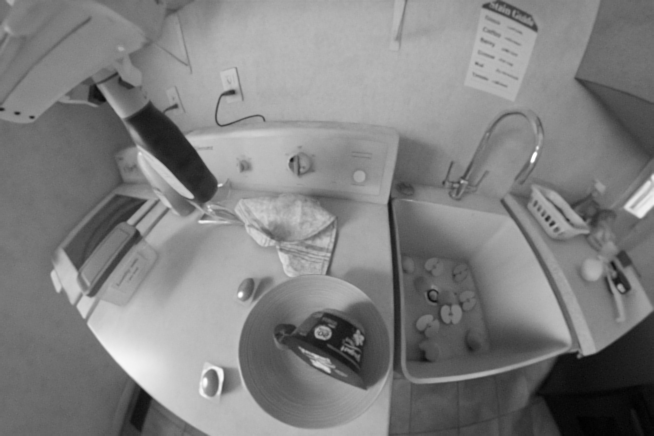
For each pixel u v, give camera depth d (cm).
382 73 36.1
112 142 47.1
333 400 14.6
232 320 22.8
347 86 40.2
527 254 37.8
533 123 20.3
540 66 20.7
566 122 26.5
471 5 17.9
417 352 44.4
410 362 39.6
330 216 36.3
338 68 36.8
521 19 15.0
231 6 23.9
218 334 20.8
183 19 23.9
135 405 37.4
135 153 45.5
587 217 34.5
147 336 17.5
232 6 23.9
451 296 53.9
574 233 28.8
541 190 41.4
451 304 52.7
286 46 33.2
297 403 14.0
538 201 39.1
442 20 22.9
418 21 24.6
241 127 40.3
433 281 62.8
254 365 16.4
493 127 33.3
